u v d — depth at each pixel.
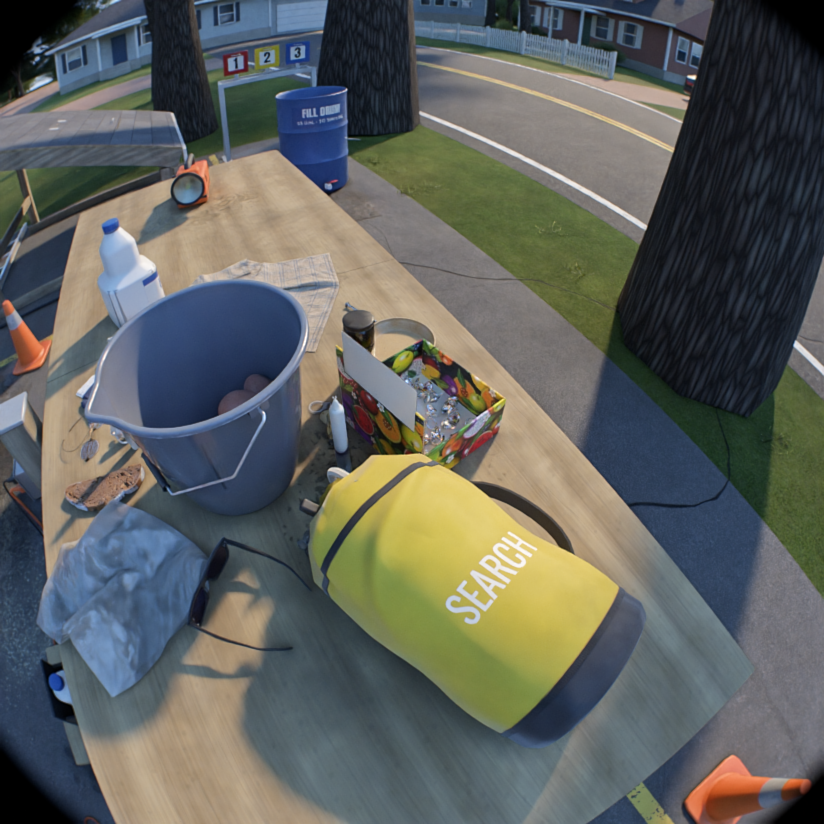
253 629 0.611
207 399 0.804
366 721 0.535
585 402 2.209
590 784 0.467
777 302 1.744
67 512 0.700
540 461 0.828
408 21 4.104
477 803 0.458
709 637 0.602
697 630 0.613
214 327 0.734
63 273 3.000
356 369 0.737
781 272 1.652
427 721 0.539
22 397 0.827
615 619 0.443
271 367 0.776
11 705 1.038
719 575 1.609
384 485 0.547
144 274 0.994
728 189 1.610
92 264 1.279
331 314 1.079
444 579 0.479
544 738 0.407
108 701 0.496
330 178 3.611
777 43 1.027
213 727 0.504
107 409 0.545
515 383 0.952
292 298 0.656
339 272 1.198
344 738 0.517
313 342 1.011
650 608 0.644
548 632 0.432
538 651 0.423
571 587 0.467
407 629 0.481
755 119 1.324
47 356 2.333
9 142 2.002
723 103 1.420
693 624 0.620
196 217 1.456
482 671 0.436
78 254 1.340
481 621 0.455
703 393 2.202
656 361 2.343
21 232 3.601
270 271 1.191
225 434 0.541
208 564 0.620
